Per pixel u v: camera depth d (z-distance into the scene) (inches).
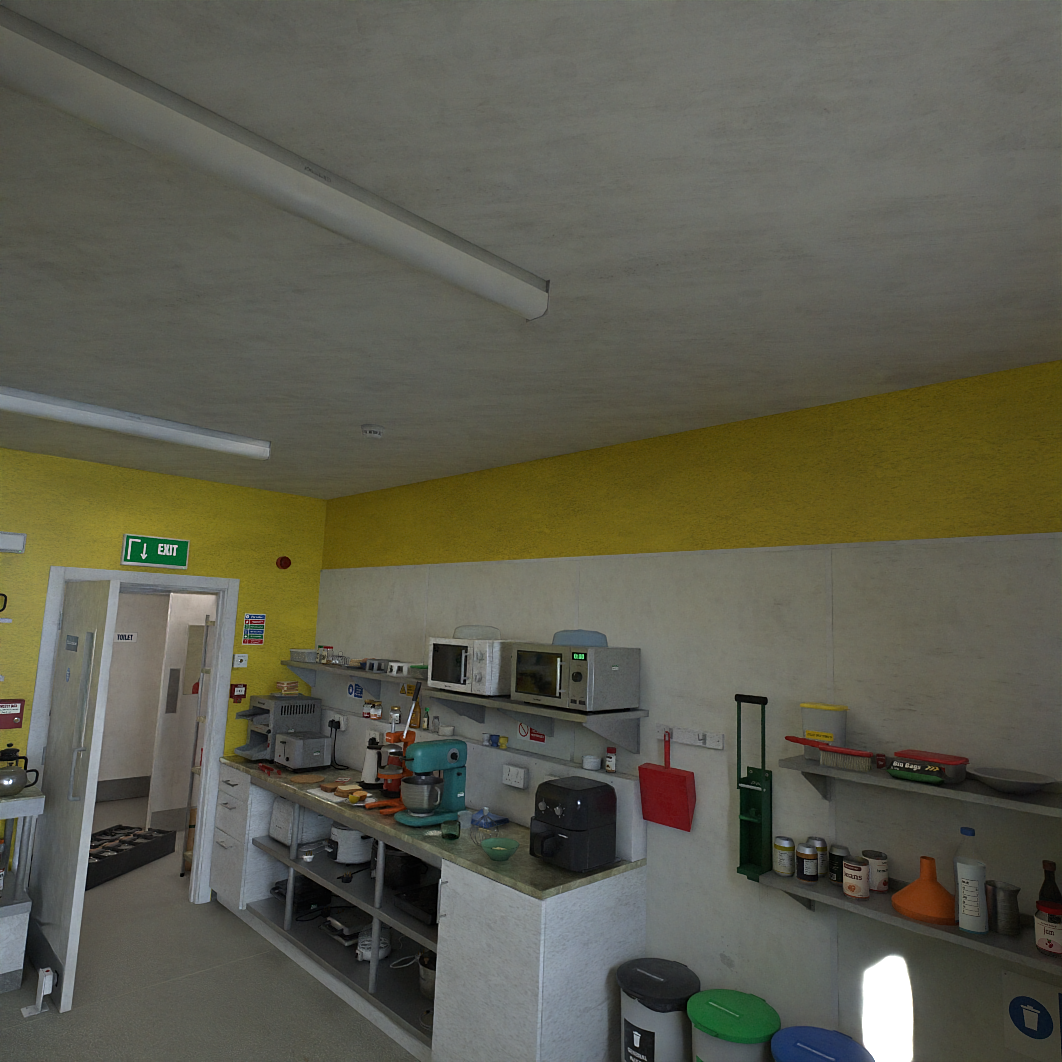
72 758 135.18
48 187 58.40
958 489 91.59
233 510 192.43
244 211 60.76
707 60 42.65
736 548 113.22
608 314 78.01
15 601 157.83
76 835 134.52
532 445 137.04
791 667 104.34
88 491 169.03
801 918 99.03
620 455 132.66
